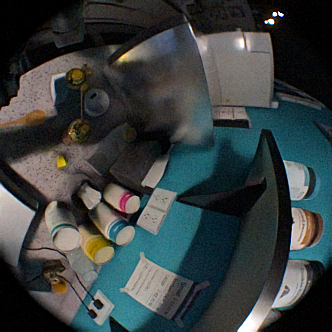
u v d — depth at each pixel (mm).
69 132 139
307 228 68
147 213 390
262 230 113
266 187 145
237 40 331
